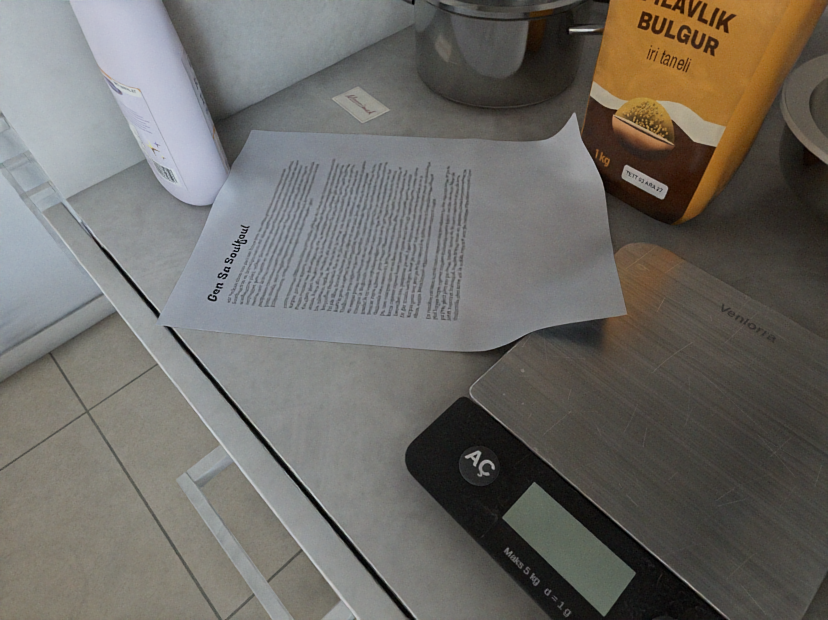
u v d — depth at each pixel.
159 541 1.091
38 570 1.066
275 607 0.350
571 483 0.261
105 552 1.082
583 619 0.227
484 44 0.432
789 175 0.362
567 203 0.405
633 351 0.304
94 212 0.419
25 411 1.279
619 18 0.323
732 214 0.393
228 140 0.469
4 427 1.256
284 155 0.452
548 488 0.260
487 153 0.444
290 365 0.330
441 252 0.380
